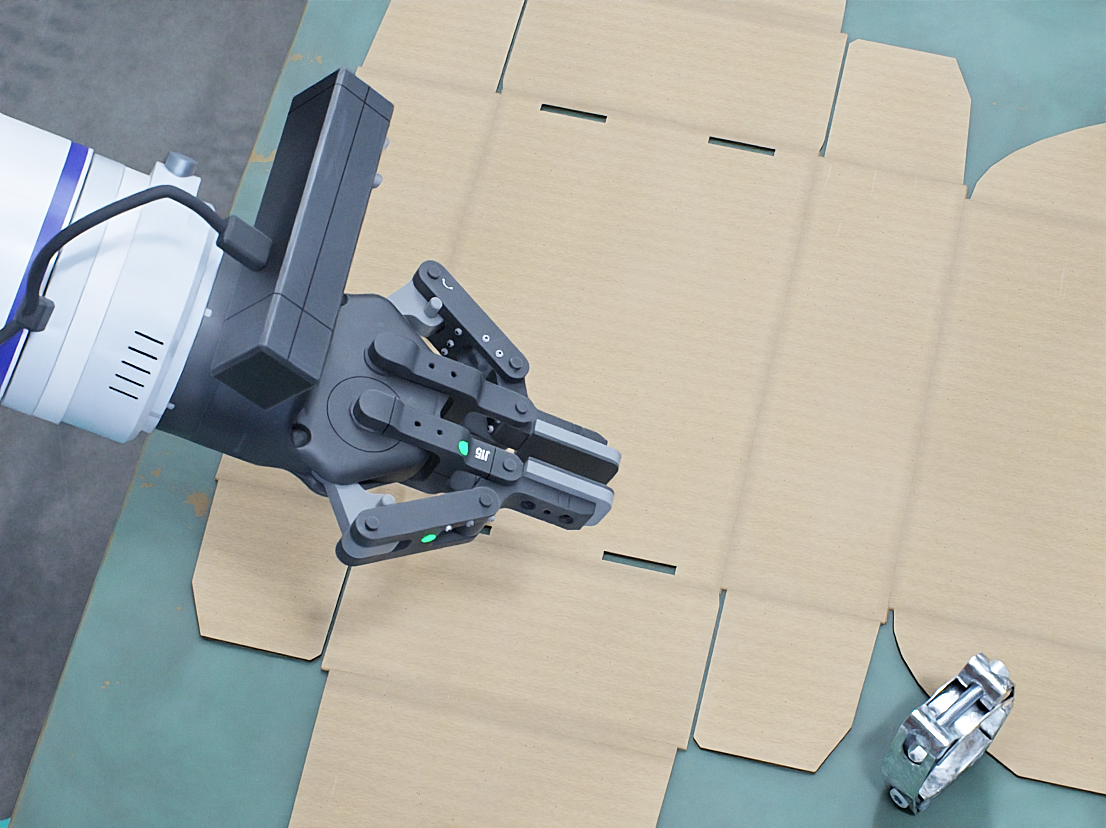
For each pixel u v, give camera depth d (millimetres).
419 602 1134
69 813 1085
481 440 948
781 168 1253
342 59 1290
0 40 2376
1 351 851
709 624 1129
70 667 1120
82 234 850
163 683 1116
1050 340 1204
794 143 1261
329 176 840
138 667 1120
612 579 1140
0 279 841
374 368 917
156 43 2374
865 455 1172
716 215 1239
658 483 1164
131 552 1149
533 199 1243
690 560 1145
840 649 1123
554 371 1194
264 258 823
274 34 2379
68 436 2161
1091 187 1249
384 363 915
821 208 1241
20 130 868
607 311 1211
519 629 1127
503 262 1225
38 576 2094
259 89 2347
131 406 869
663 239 1232
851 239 1232
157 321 857
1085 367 1197
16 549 2107
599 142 1261
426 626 1128
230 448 898
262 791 1091
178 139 2318
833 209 1241
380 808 1085
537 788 1090
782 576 1141
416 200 1243
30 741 2020
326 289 823
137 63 2362
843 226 1236
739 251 1228
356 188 847
